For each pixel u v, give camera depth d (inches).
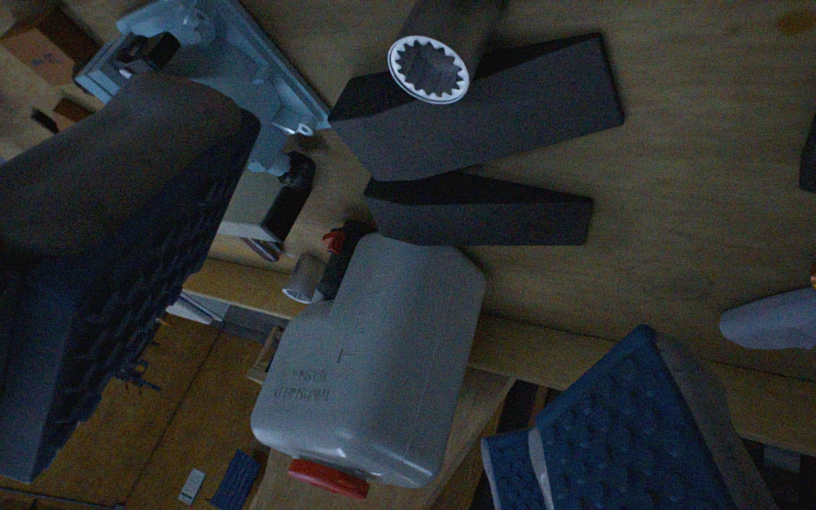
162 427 224.02
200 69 10.33
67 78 13.75
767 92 7.71
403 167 10.66
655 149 9.47
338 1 9.19
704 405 2.45
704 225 10.78
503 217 12.06
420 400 12.95
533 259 14.69
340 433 11.71
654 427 2.45
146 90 1.99
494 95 8.86
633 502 2.39
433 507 23.76
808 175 7.92
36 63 13.63
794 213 9.58
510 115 9.17
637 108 8.83
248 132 2.25
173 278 2.18
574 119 9.07
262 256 21.74
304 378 13.60
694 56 7.64
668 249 11.96
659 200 10.63
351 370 12.54
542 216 11.87
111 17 12.06
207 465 208.53
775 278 11.44
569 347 17.85
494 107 9.07
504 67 8.45
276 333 207.38
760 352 14.54
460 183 12.10
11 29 13.38
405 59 7.76
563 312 17.03
